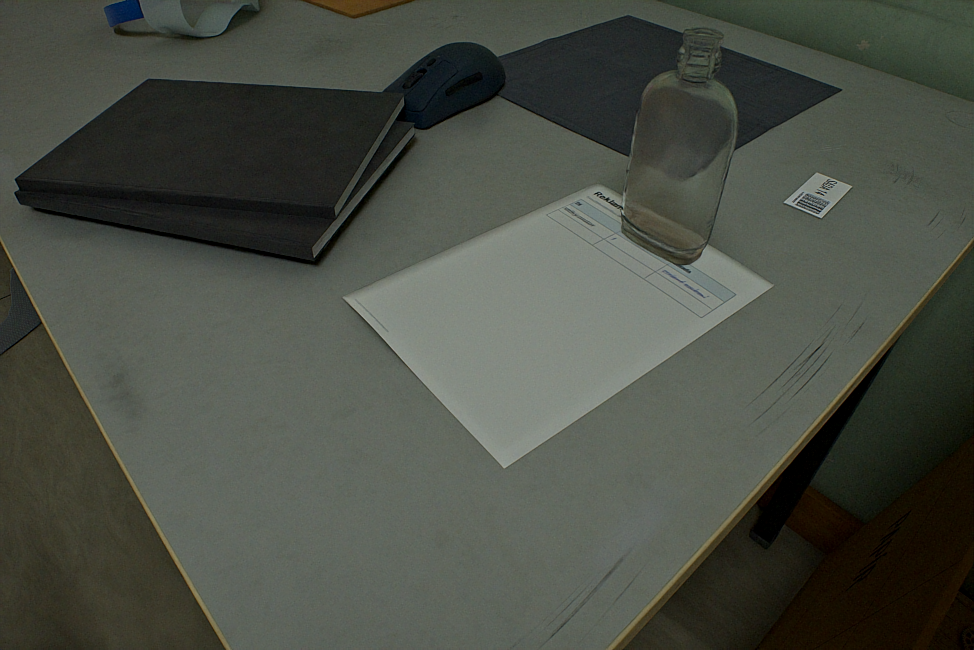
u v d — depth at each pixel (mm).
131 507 1070
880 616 523
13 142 515
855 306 371
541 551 259
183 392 318
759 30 739
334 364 334
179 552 256
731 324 358
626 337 350
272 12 753
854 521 951
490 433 302
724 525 268
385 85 593
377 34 695
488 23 723
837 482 956
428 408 313
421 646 231
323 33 698
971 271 682
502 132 525
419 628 236
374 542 261
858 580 691
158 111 492
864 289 382
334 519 268
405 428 304
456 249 407
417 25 717
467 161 489
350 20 730
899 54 640
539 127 532
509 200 450
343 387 322
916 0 606
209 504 272
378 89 587
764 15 726
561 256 402
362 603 242
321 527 266
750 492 280
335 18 735
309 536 262
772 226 430
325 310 364
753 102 573
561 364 335
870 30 650
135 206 409
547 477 285
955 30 593
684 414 311
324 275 387
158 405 312
